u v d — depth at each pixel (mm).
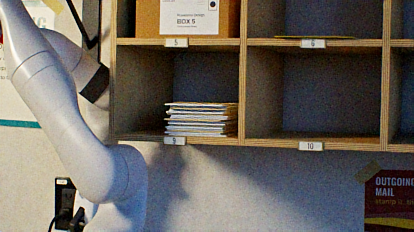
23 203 1870
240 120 1396
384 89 1325
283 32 1663
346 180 1657
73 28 1820
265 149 1703
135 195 1349
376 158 1638
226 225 1733
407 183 1621
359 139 1437
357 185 1651
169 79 1726
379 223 1639
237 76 1708
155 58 1644
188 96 1740
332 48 1426
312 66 1663
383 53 1324
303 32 1666
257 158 1709
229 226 1731
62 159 1332
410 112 1609
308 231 1683
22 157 1867
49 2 1833
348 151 1654
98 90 1577
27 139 1862
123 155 1315
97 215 1369
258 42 1383
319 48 1437
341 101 1648
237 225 1726
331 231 1669
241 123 1396
